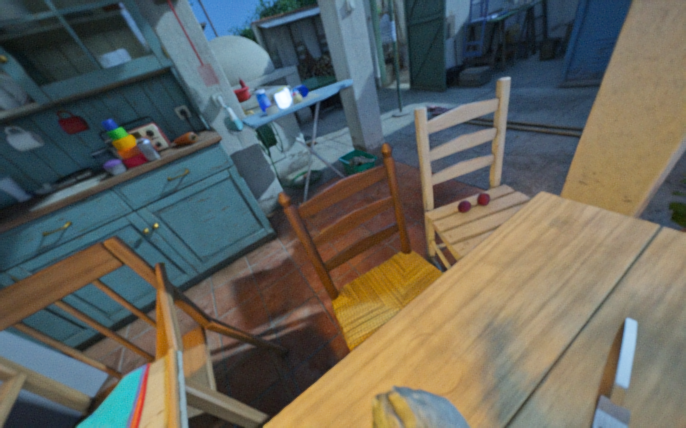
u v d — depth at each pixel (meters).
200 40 1.511
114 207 1.262
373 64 5.077
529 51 4.442
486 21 3.420
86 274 0.535
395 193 0.738
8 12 0.997
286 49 5.122
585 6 2.336
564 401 0.274
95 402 0.627
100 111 1.396
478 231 0.879
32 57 1.195
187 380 0.450
